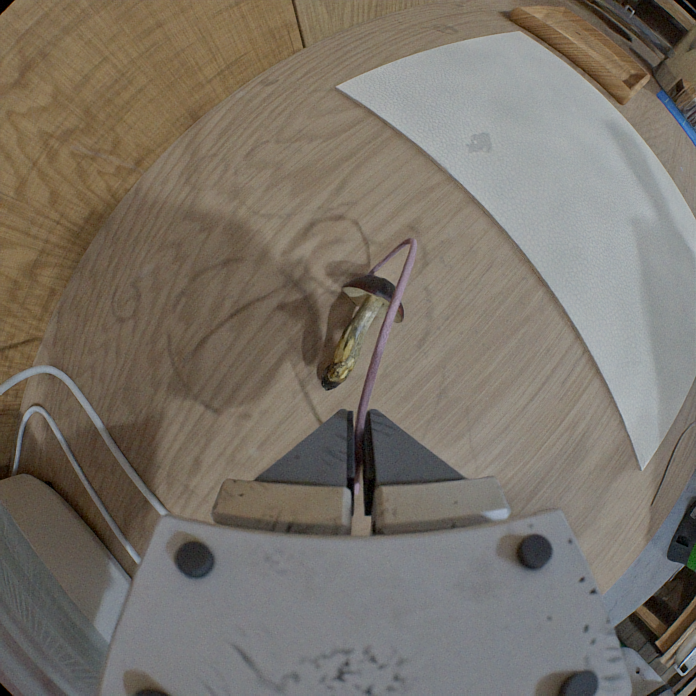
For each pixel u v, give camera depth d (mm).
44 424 188
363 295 155
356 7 156
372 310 149
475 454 164
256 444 173
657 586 233
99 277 185
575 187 160
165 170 184
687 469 146
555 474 160
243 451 173
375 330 170
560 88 161
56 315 189
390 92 170
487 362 166
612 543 152
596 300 157
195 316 177
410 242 105
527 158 163
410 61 170
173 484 176
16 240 111
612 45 136
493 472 163
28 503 128
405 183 172
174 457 176
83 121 100
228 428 174
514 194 163
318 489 56
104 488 180
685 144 148
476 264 168
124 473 179
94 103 96
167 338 178
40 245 137
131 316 181
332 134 176
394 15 178
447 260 169
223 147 181
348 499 55
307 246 174
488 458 164
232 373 175
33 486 152
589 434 159
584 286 158
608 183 157
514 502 161
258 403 173
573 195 160
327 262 173
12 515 101
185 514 175
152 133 161
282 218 176
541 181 162
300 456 70
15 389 178
